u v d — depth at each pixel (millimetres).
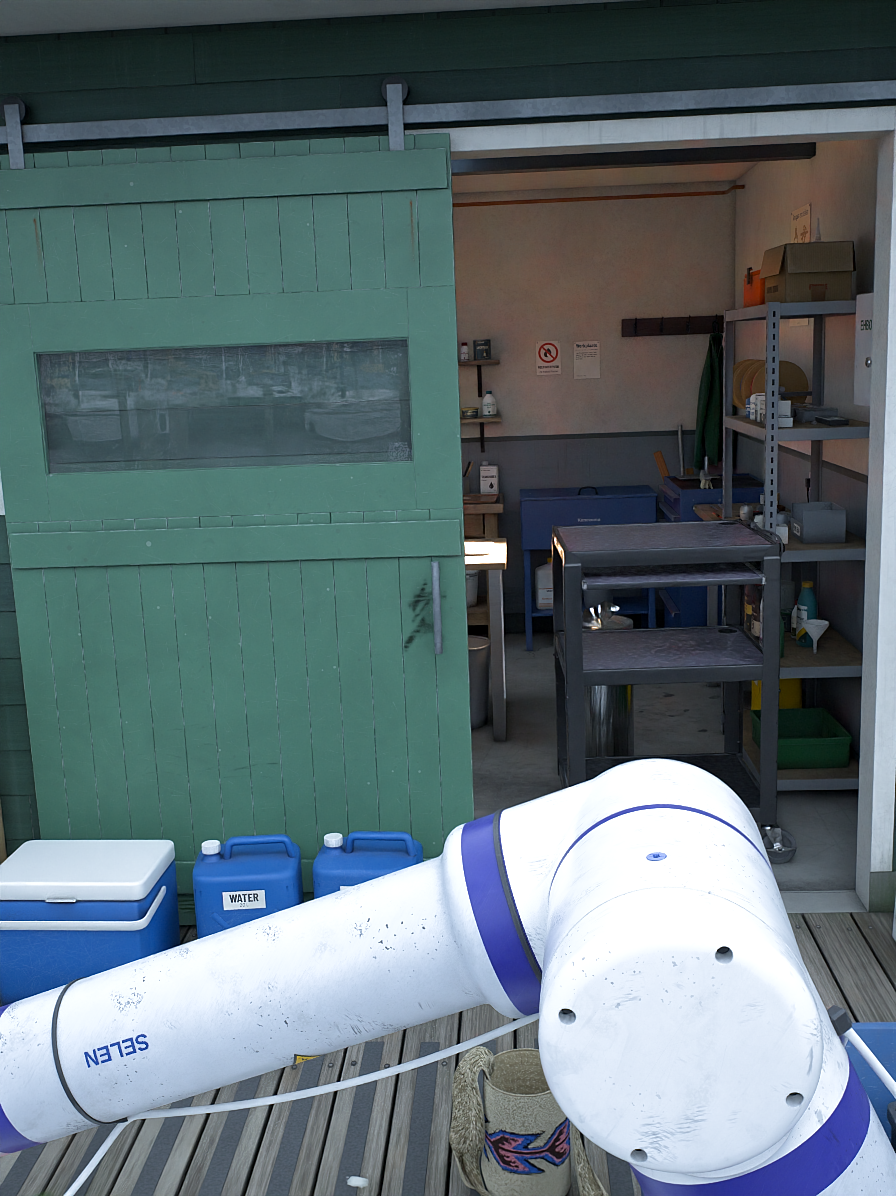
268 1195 2546
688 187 6945
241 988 800
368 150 3276
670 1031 575
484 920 751
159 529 3501
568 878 680
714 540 3977
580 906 627
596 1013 577
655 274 7049
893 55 3216
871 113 3243
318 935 798
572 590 3866
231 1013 798
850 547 4380
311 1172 2616
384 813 3649
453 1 3167
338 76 3300
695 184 6940
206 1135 2755
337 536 3477
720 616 6212
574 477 7305
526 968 750
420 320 3357
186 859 3712
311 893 3713
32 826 3783
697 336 7105
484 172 5236
